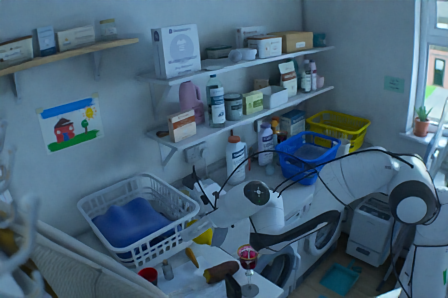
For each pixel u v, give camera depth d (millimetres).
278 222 799
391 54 1837
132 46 1419
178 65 1339
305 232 732
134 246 1105
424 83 1874
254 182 779
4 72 864
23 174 1204
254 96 1717
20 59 956
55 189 1330
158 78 1360
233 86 1944
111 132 1468
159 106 1555
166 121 1675
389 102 1968
